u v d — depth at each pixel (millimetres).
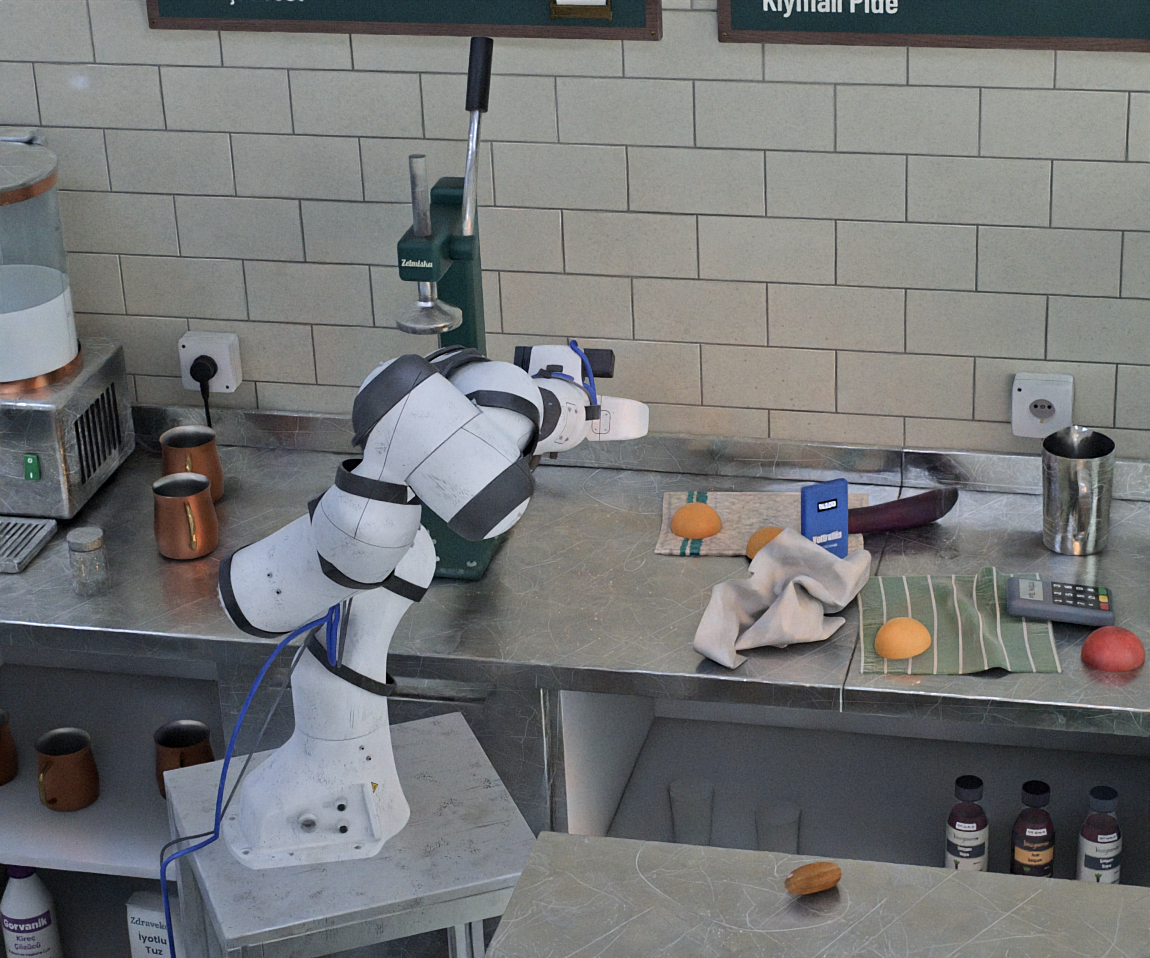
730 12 3731
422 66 3894
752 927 2052
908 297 3872
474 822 3268
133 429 4167
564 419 3208
